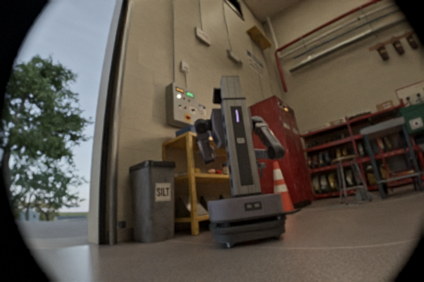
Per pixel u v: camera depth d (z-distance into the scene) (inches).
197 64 118.61
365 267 19.18
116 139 62.72
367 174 165.60
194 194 65.53
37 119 718.72
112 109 68.82
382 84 167.20
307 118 211.25
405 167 146.26
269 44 228.26
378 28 165.27
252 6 245.61
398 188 123.80
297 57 230.20
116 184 58.70
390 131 91.28
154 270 28.89
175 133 83.20
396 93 157.51
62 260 33.98
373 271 17.52
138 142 73.78
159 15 103.44
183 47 112.43
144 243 53.71
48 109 650.63
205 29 139.02
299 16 236.11
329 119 195.91
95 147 67.94
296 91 224.58
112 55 73.72
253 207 41.25
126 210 63.03
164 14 107.10
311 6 226.74
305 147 207.62
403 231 27.69
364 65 179.88
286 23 247.44
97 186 60.39
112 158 60.00
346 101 187.35
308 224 55.18
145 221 55.90
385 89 165.03
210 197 84.19
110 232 53.18
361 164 168.40
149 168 58.81
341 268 20.71
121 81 69.78
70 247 49.01
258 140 130.69
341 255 25.03
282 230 41.45
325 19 212.78
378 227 35.31
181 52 109.65
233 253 35.33
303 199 118.17
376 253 22.33
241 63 171.45
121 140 68.67
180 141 78.43
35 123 740.32
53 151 608.08
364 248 25.55
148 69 87.39
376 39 174.15
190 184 66.28
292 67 221.91
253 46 211.31
